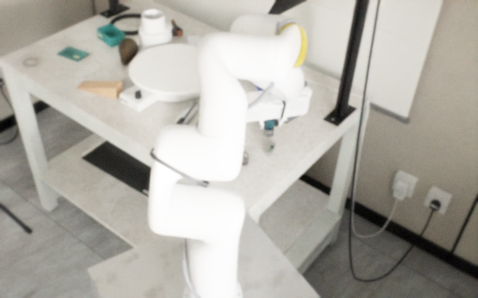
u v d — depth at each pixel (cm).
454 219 209.7
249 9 209.6
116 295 115.6
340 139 225.5
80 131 276.0
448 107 187.0
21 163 256.1
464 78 178.1
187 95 170.7
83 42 198.0
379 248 226.6
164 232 96.8
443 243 219.2
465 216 205.7
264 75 98.0
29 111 201.0
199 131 95.9
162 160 93.8
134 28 207.6
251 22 107.1
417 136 201.0
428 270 219.1
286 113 152.9
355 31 151.7
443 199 203.9
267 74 97.5
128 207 208.4
